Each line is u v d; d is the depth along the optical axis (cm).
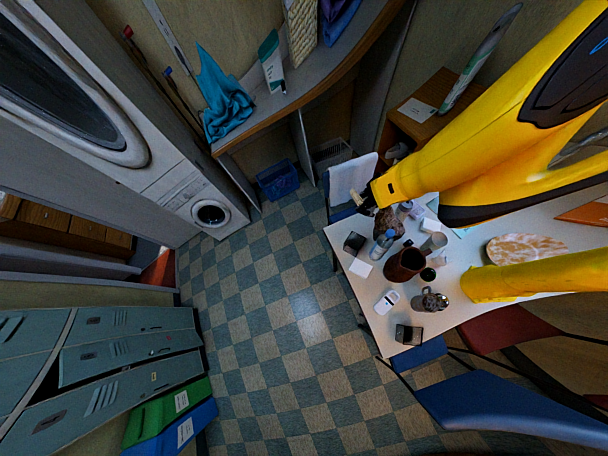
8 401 66.3
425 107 67.2
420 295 49.2
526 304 73.0
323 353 128.1
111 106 63.7
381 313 55.0
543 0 55.7
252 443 124.5
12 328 70.3
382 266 60.4
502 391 40.7
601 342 55.5
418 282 55.4
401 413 101.6
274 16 85.1
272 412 127.1
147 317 109.7
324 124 134.9
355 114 128.0
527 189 15.9
